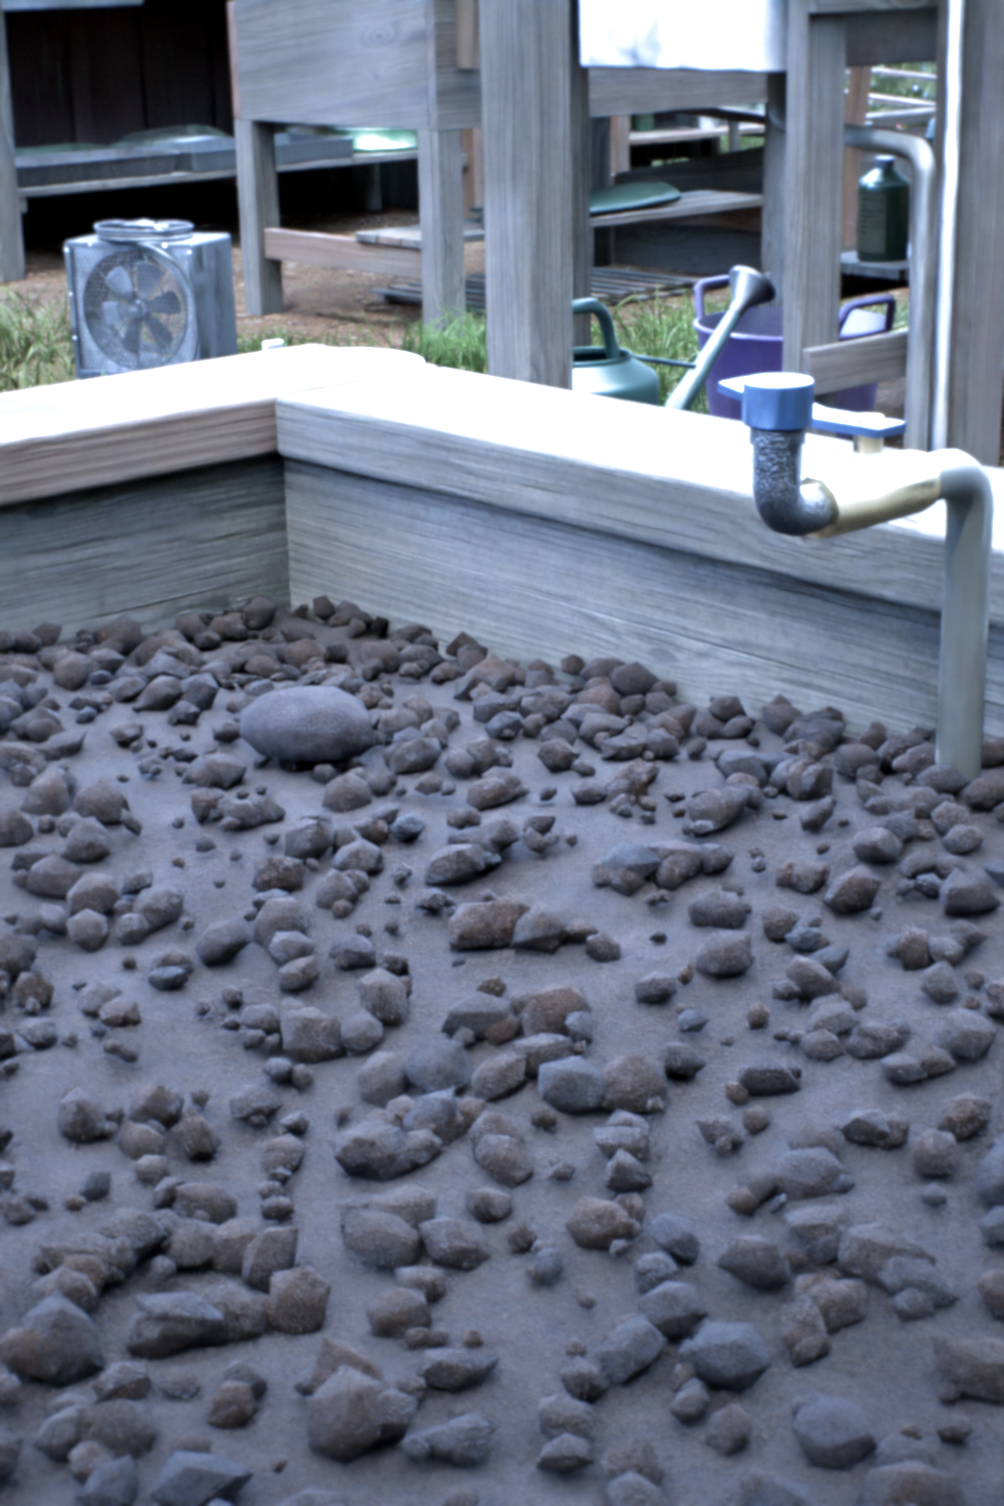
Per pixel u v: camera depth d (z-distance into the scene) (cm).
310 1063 85.3
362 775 106.5
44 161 664.0
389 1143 77.5
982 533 97.1
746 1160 76.5
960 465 95.1
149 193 732.4
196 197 744.6
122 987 90.2
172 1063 85.3
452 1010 85.0
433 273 506.2
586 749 111.6
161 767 108.6
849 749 103.9
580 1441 61.7
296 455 140.2
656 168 618.3
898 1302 67.4
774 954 89.0
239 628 137.2
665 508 117.1
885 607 109.3
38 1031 85.1
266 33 530.2
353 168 774.9
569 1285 70.5
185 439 137.2
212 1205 75.2
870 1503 58.8
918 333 343.2
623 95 527.6
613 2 356.4
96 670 125.3
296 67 524.9
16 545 132.5
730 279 373.5
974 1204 73.1
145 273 461.2
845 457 120.5
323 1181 78.1
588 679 124.2
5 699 115.2
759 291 370.8
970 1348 64.5
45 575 134.3
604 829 99.1
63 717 117.8
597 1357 66.1
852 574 108.7
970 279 344.7
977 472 95.8
